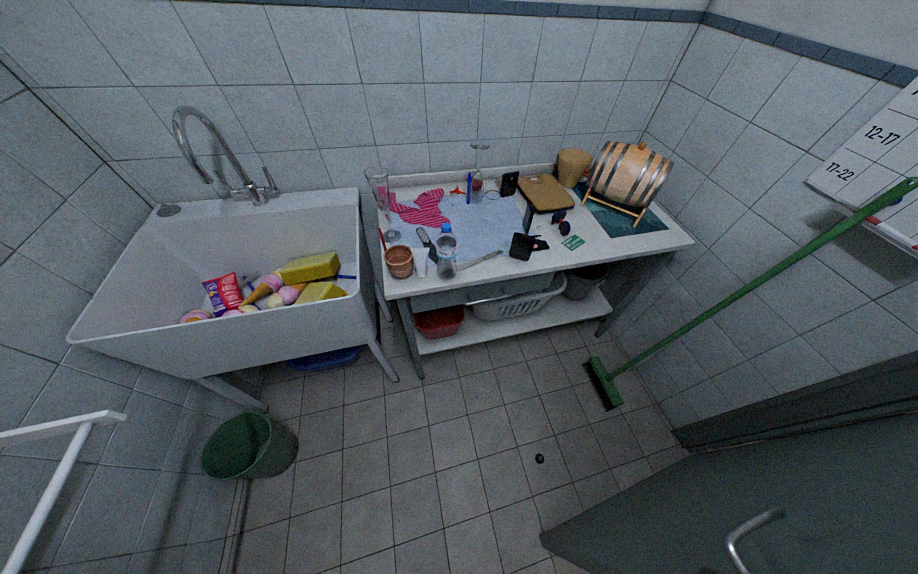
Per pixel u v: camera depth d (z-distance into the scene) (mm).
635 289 1387
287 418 1379
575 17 926
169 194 1017
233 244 1088
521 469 1315
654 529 719
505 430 1413
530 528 1187
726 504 676
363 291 923
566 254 1015
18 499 597
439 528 1167
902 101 653
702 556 512
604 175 1064
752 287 908
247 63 807
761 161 930
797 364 928
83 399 736
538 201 1139
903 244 660
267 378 1489
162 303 955
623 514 948
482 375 1579
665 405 1498
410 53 886
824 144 788
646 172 999
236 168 940
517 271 947
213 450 1069
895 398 731
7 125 682
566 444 1393
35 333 667
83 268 787
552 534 1095
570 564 1128
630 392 1577
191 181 1003
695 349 1275
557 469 1326
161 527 874
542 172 1332
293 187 1114
